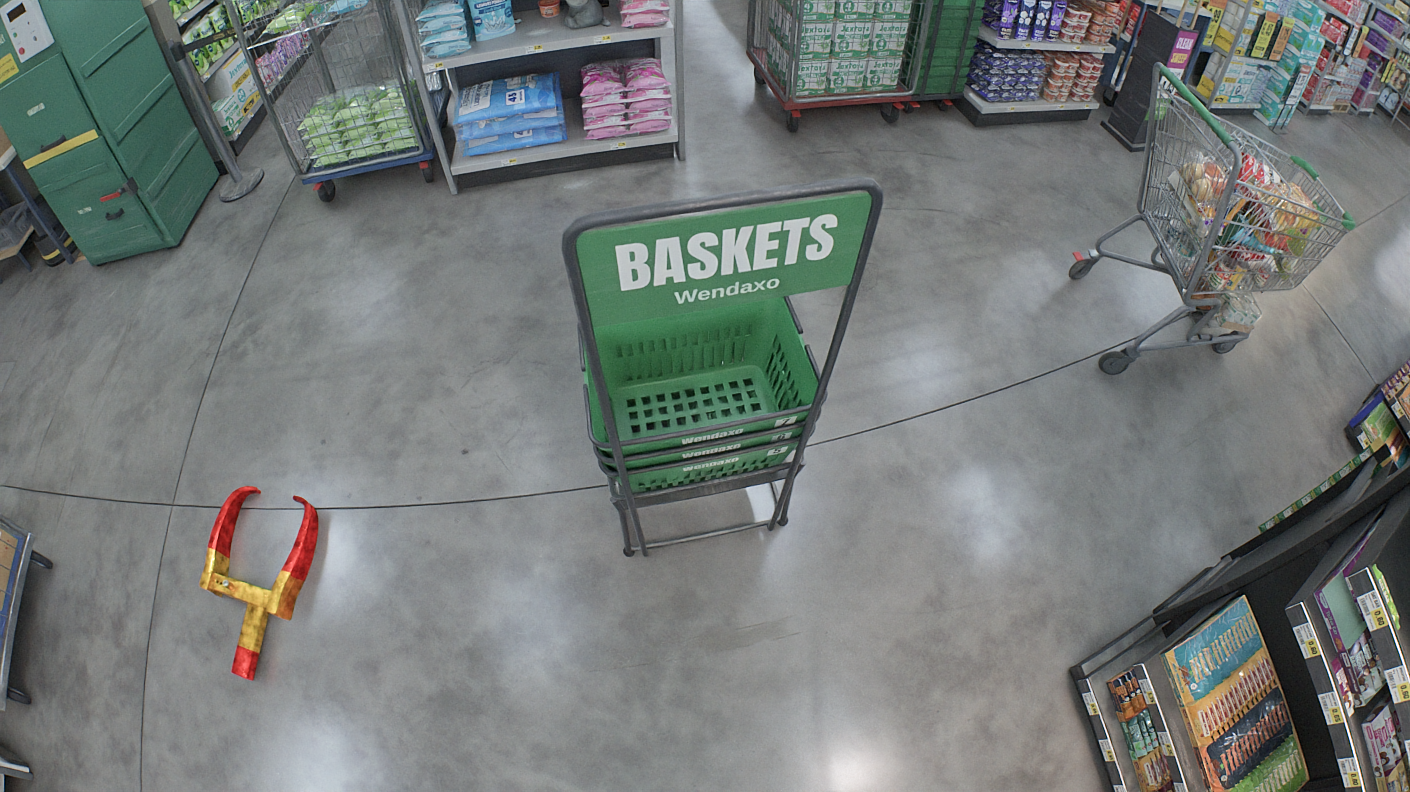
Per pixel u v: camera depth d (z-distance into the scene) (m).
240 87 2.973
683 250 0.606
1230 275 1.300
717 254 0.620
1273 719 0.446
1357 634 0.292
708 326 1.210
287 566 1.200
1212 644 0.657
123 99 1.864
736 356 1.285
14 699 0.530
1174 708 0.630
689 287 0.648
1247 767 0.407
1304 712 0.398
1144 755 0.680
